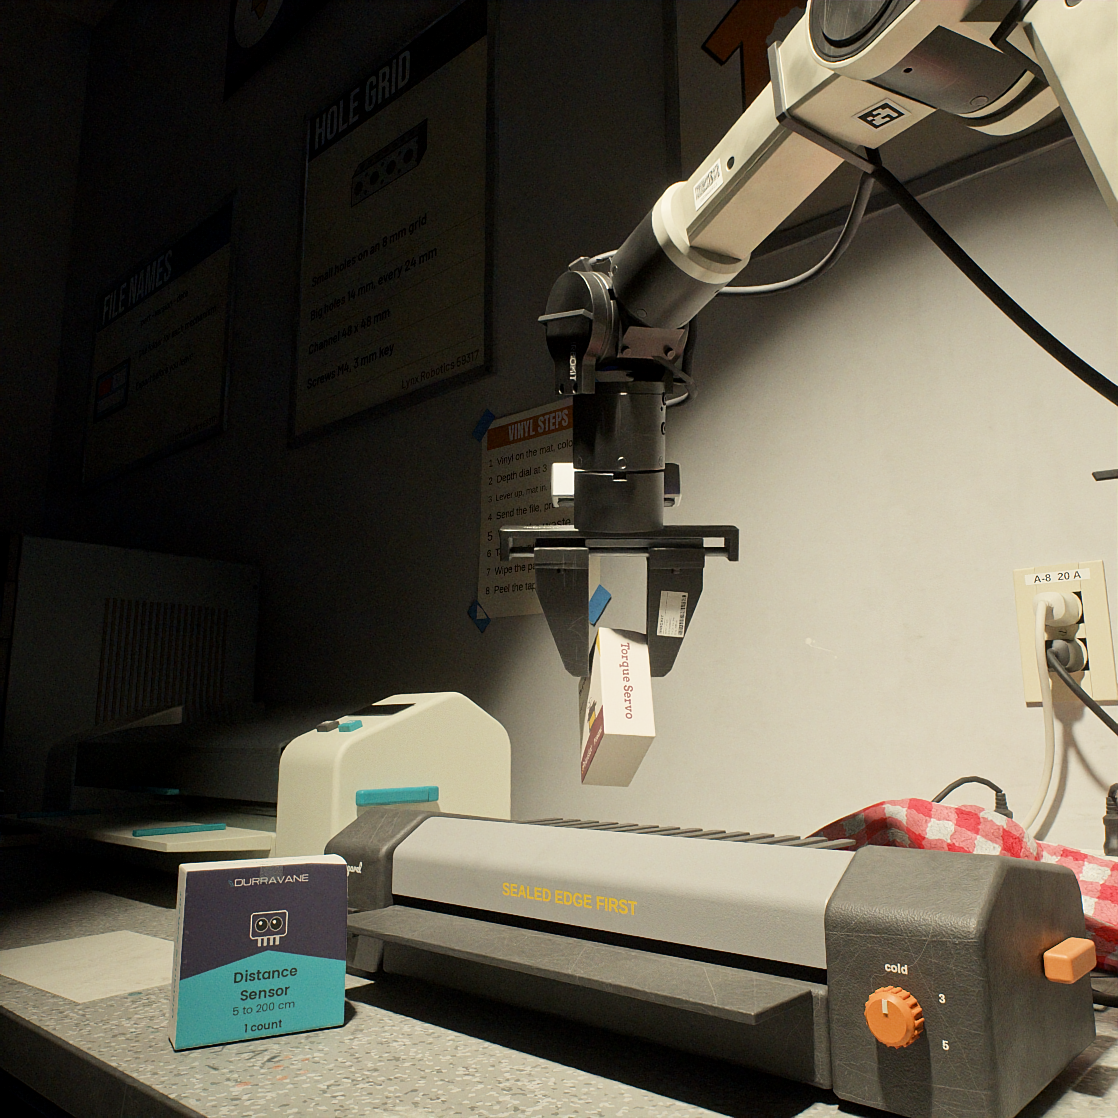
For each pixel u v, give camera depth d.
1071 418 0.807
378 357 1.512
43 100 2.605
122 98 2.486
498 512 1.279
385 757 0.718
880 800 0.874
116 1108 0.352
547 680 1.178
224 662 1.500
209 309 1.951
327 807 0.685
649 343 0.553
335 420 1.573
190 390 1.960
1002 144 0.873
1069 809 0.768
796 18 1.050
